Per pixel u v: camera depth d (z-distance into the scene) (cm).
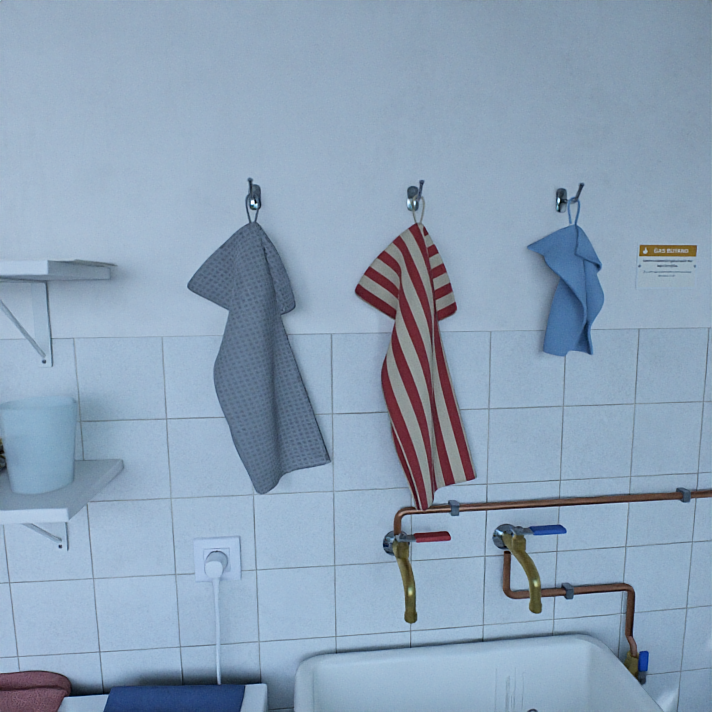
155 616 95.8
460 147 91.1
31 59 82.6
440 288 89.4
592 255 89.9
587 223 95.0
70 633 94.5
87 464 88.3
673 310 98.8
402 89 88.9
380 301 90.9
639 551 104.3
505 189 92.8
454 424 93.8
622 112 93.2
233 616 97.3
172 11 83.8
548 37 90.3
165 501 93.4
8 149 83.8
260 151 87.8
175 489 93.3
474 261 93.8
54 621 94.0
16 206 85.0
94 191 85.9
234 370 83.7
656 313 98.5
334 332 92.8
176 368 90.8
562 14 90.1
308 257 90.7
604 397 99.5
